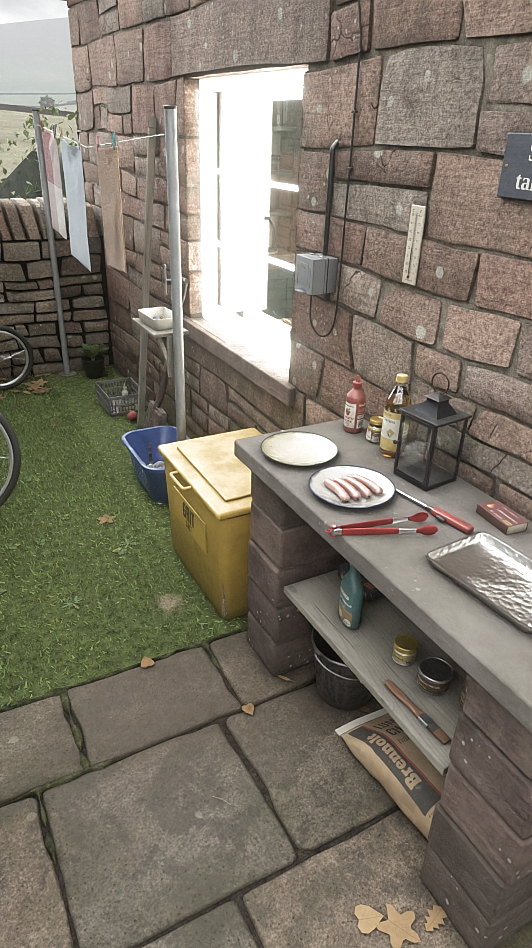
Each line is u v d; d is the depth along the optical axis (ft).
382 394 7.211
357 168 6.760
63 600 8.753
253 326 10.181
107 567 9.428
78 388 15.732
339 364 7.870
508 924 5.044
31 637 8.106
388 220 6.530
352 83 6.574
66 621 8.387
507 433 5.683
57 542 9.953
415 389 6.712
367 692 7.176
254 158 9.107
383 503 5.630
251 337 10.292
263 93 8.561
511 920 5.036
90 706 7.185
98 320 16.729
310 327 8.200
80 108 15.200
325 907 5.412
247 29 8.080
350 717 7.178
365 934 5.238
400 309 6.637
